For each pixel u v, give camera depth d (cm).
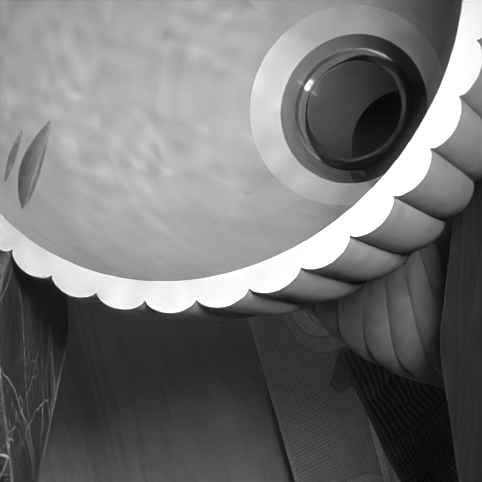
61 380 56.4
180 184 14.9
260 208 15.2
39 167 13.3
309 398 54.6
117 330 60.3
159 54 15.2
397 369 20.0
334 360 54.1
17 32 13.6
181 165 15.1
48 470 53.5
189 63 15.4
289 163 15.8
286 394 55.5
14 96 13.5
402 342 18.9
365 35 15.8
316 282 11.1
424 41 15.2
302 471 54.3
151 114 15.1
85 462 55.1
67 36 14.2
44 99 13.9
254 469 62.4
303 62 16.1
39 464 13.7
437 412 49.3
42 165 13.4
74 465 54.6
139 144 14.8
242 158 15.6
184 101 15.4
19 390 12.4
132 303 11.2
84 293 11.4
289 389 55.4
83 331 58.7
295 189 15.6
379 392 51.2
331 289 11.5
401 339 18.8
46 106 13.9
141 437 58.1
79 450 55.2
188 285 11.0
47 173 13.4
